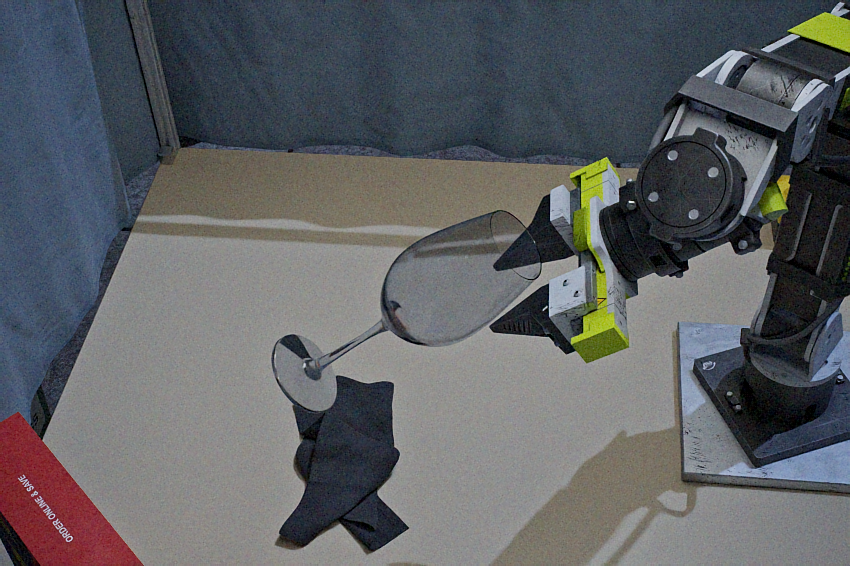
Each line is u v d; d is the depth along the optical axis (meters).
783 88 0.786
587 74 1.527
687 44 1.484
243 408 1.335
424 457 1.278
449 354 1.380
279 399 1.342
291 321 1.426
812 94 0.776
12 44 1.209
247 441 1.303
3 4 1.185
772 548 1.184
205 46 1.559
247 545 1.210
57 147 1.337
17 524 0.983
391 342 1.396
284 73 1.568
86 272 1.430
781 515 1.210
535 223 0.911
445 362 1.371
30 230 1.297
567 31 1.485
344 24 1.520
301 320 1.427
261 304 1.448
